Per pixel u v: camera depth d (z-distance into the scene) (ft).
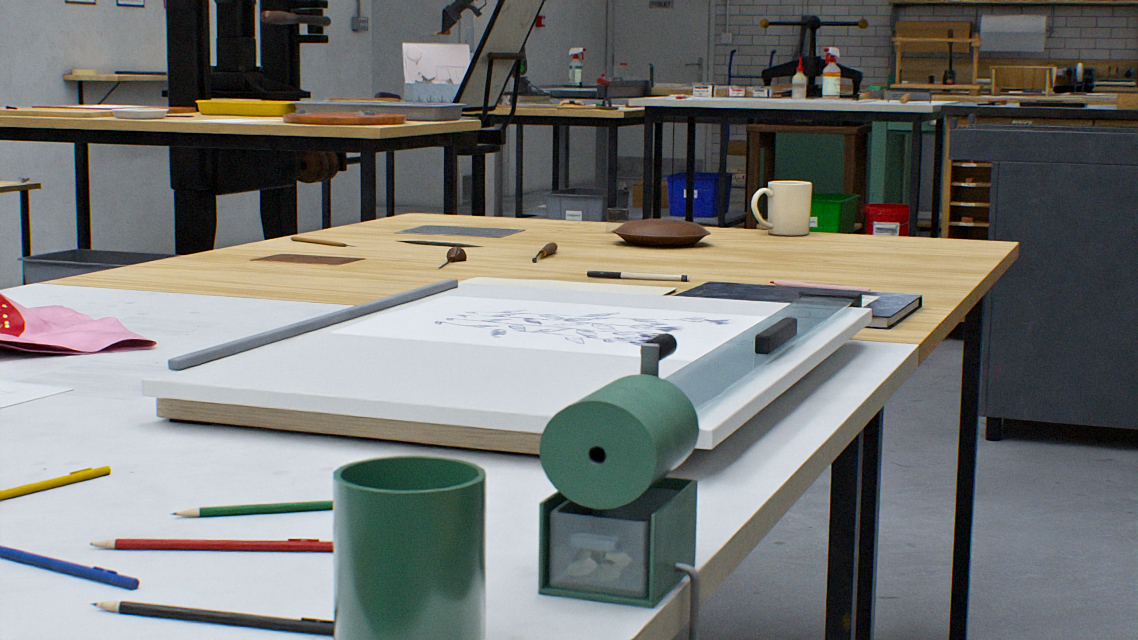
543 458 3.232
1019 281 15.334
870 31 46.291
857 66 46.543
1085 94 28.123
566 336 5.462
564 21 45.545
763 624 10.467
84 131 14.786
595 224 10.621
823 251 9.281
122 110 14.585
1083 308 15.175
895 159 28.709
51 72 25.151
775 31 47.187
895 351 6.092
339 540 2.819
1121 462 14.878
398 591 2.767
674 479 3.451
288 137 14.105
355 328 5.572
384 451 4.442
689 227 9.365
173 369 4.793
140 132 14.592
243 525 3.726
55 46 25.200
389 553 2.761
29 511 3.816
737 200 42.288
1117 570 11.689
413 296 6.226
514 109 17.844
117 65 26.687
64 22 25.364
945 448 15.326
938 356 20.140
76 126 14.613
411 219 10.782
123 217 27.102
